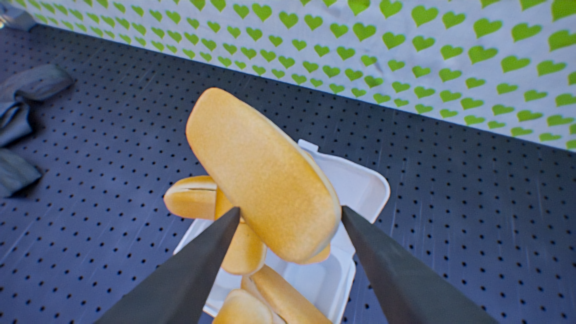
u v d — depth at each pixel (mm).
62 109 517
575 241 381
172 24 506
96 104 522
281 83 540
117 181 440
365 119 492
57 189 435
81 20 589
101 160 460
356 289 356
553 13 296
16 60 588
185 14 474
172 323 69
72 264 378
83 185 438
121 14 529
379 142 468
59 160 462
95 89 541
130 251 385
